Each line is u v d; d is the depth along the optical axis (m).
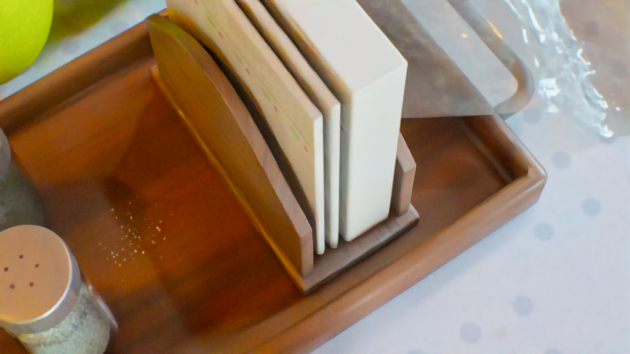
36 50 0.445
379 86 0.311
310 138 0.322
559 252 0.425
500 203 0.409
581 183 0.440
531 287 0.419
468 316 0.413
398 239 0.421
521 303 0.415
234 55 0.353
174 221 0.425
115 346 0.400
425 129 0.444
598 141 0.449
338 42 0.314
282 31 0.321
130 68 0.459
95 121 0.447
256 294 0.410
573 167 0.443
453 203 0.428
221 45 0.362
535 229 0.430
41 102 0.440
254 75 0.343
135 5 0.484
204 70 0.361
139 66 0.459
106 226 0.424
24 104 0.434
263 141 0.359
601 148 0.447
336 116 0.312
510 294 0.417
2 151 0.361
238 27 0.328
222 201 0.429
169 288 0.412
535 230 0.430
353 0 0.322
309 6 0.320
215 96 0.365
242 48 0.338
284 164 0.374
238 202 0.425
